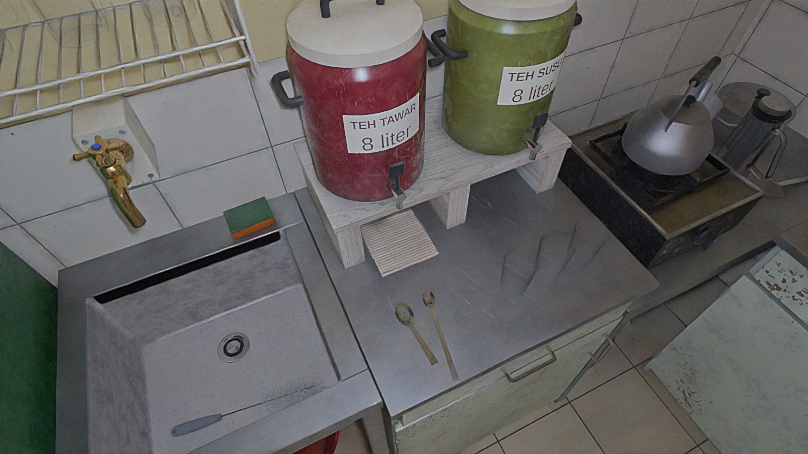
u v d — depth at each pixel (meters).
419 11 0.711
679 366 1.463
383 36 0.651
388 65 0.669
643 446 1.517
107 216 0.943
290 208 1.081
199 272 1.028
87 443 0.761
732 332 1.230
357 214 0.871
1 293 0.808
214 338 1.132
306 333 1.137
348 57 0.642
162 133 0.865
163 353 1.110
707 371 1.361
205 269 1.029
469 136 0.937
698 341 1.352
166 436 0.990
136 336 1.092
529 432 1.550
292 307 1.183
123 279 0.963
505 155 0.968
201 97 0.848
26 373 0.795
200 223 1.056
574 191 1.241
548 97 0.886
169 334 1.139
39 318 0.893
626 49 1.290
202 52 0.790
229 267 1.060
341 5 0.703
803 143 1.414
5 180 0.801
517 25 0.738
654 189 1.089
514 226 1.036
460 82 0.864
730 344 1.249
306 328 1.145
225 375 1.073
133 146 0.753
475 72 0.822
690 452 1.503
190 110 0.857
